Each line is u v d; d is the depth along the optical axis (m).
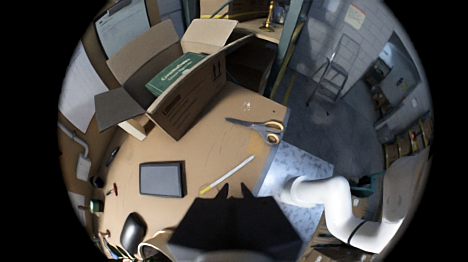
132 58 0.207
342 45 1.110
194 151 0.334
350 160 1.334
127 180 0.248
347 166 1.287
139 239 0.145
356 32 0.741
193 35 0.319
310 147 1.367
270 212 0.085
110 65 0.141
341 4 0.504
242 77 0.766
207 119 0.384
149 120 0.359
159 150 0.319
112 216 0.148
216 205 0.098
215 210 0.089
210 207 0.093
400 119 0.953
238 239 0.053
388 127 1.353
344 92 1.781
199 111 0.383
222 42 0.304
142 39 0.202
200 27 0.306
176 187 0.270
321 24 1.035
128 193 0.229
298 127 1.475
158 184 0.263
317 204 0.411
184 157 0.322
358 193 0.937
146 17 0.173
